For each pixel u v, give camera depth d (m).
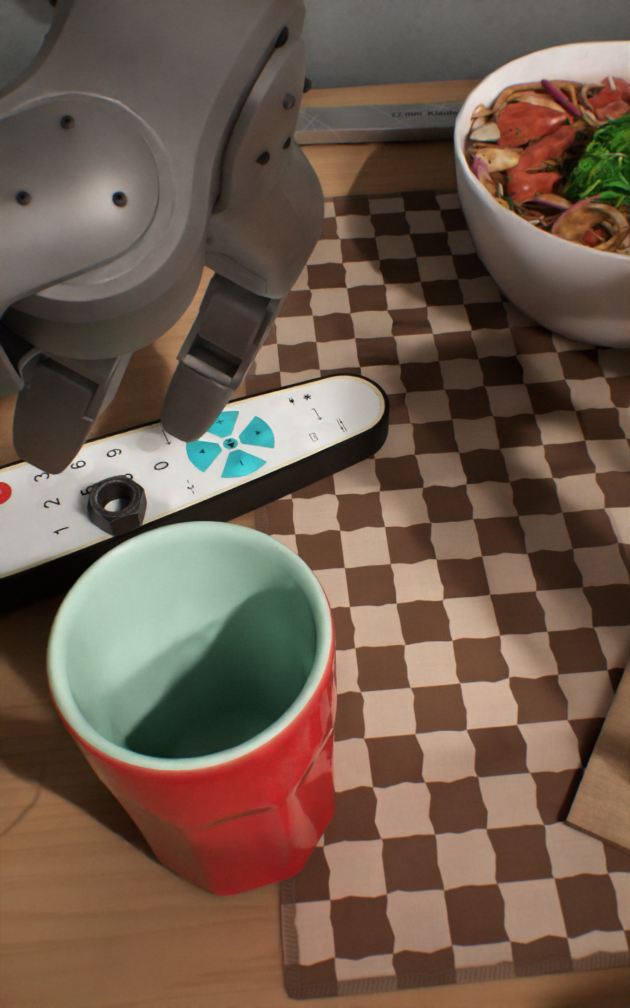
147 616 0.341
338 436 0.471
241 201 0.282
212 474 0.459
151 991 0.354
